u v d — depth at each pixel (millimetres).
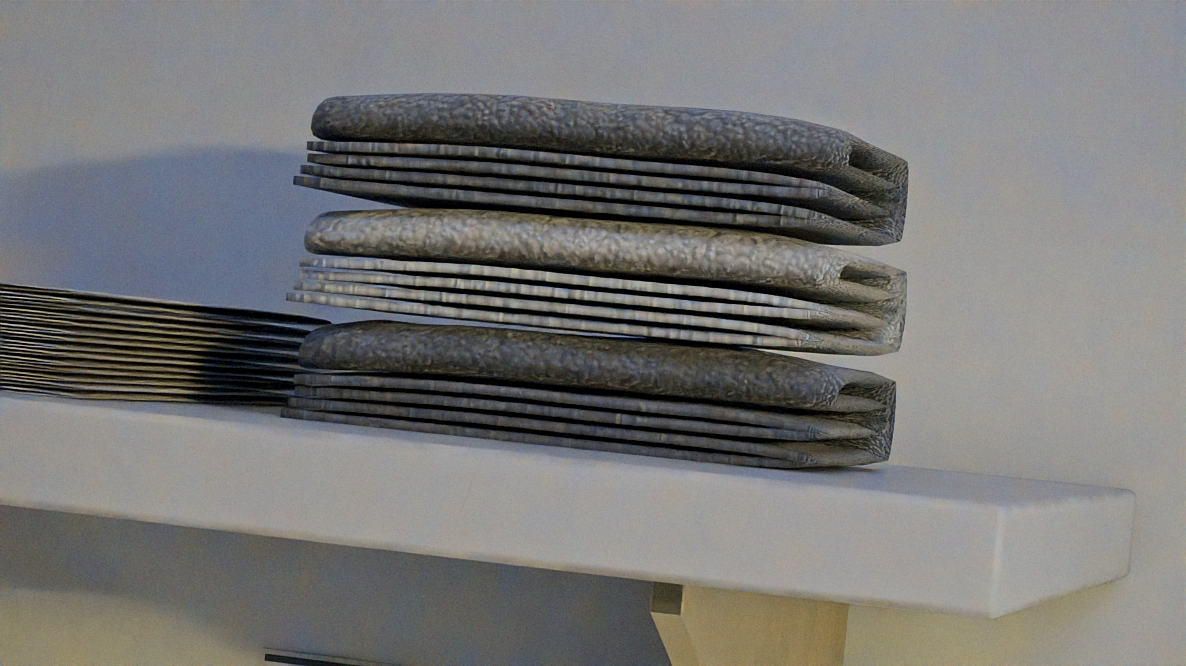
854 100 1200
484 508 916
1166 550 1167
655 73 1220
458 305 1083
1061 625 1176
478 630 1230
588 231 1009
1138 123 1174
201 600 1258
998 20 1188
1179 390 1168
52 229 1279
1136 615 1169
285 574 1250
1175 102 1171
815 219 986
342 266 1021
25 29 1284
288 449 931
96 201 1274
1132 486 1171
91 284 1274
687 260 1001
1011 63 1186
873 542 889
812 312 983
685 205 1011
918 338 1192
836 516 891
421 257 1034
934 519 885
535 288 1005
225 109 1262
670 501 903
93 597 1270
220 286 1260
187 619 1260
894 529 887
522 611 1226
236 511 935
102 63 1275
